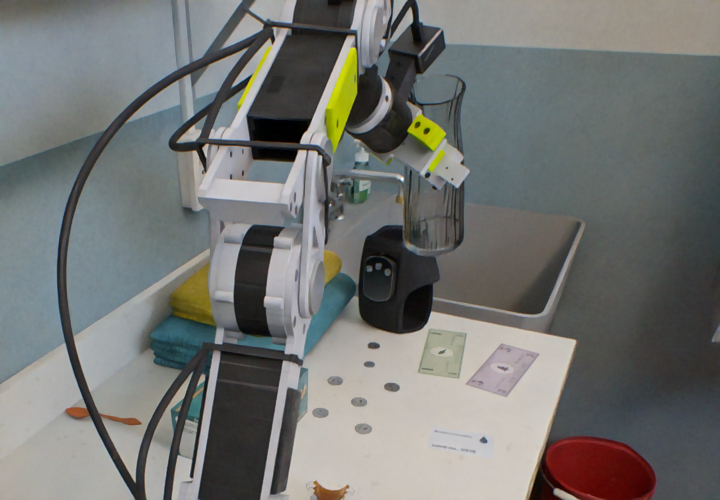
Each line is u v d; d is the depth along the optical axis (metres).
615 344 1.760
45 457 0.903
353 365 1.077
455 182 0.701
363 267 1.099
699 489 1.876
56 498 0.837
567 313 1.773
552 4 1.424
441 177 0.717
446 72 1.588
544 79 1.506
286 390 0.513
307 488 0.842
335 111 0.488
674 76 1.398
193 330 1.050
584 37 1.431
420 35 0.679
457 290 1.813
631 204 1.564
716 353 1.659
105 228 0.988
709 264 1.559
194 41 1.052
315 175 0.456
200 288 1.054
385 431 0.934
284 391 0.512
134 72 0.952
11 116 0.790
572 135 1.542
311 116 0.479
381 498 0.825
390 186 1.802
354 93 0.539
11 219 0.832
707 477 1.846
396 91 0.683
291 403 0.515
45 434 0.944
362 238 1.639
